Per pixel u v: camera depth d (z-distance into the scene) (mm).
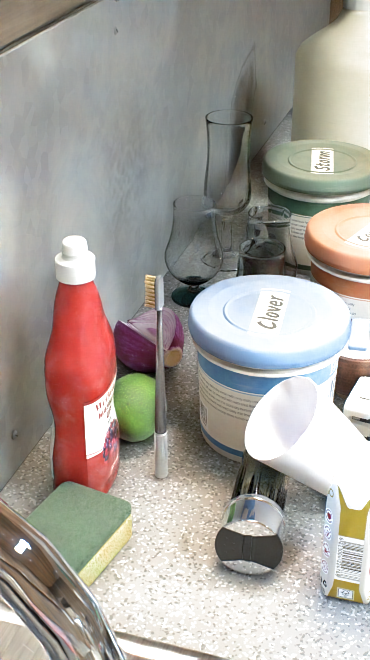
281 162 1198
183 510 850
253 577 783
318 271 1031
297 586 774
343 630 736
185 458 911
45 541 327
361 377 950
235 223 1352
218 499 862
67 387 793
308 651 719
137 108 1038
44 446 926
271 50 1555
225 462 907
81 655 328
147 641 722
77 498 813
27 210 831
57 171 875
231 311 891
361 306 1011
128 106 1013
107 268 1027
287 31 1639
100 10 909
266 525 761
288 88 1714
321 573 760
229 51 1332
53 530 780
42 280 881
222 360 860
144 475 890
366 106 1286
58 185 882
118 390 905
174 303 1161
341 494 713
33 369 892
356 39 1279
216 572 787
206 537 822
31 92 805
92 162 947
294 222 1191
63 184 891
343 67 1269
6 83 763
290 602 760
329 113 1301
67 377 789
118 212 1032
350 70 1267
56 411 811
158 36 1064
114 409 865
